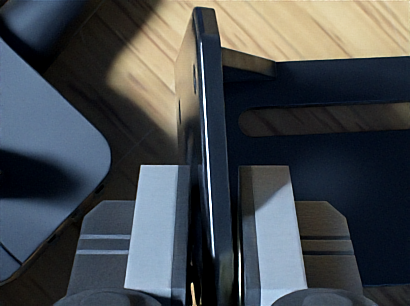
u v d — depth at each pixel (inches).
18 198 6.60
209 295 5.51
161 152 7.52
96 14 7.57
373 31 7.71
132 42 7.57
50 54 7.03
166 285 5.01
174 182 5.99
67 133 6.65
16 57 6.67
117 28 7.57
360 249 7.44
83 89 7.52
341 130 7.63
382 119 7.66
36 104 6.66
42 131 6.64
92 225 5.89
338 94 7.52
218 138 5.51
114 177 7.48
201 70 5.53
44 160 6.63
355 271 5.45
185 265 5.17
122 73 7.55
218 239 5.46
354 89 7.53
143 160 7.50
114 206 6.10
